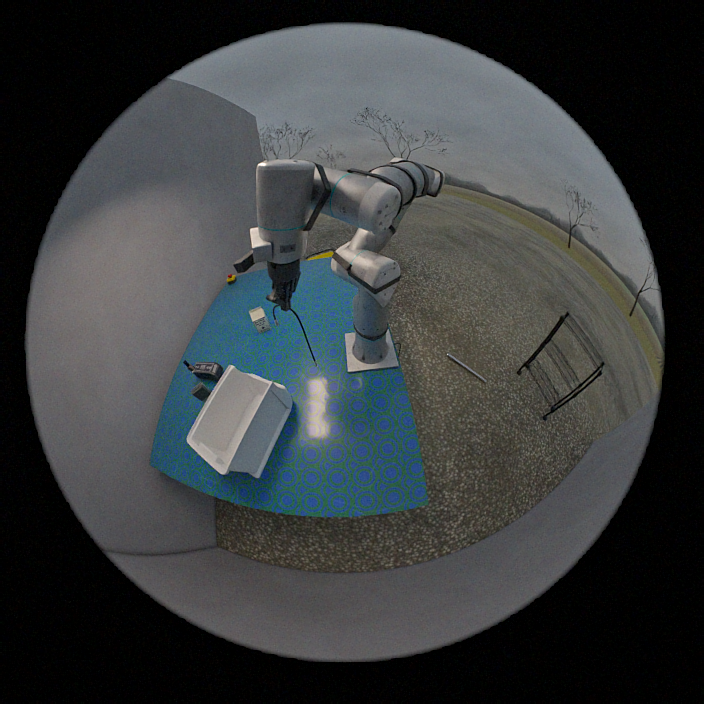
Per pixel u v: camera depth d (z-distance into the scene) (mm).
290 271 362
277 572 462
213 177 1024
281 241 284
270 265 344
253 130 1359
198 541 450
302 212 257
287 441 579
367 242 495
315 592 308
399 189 240
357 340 709
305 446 565
